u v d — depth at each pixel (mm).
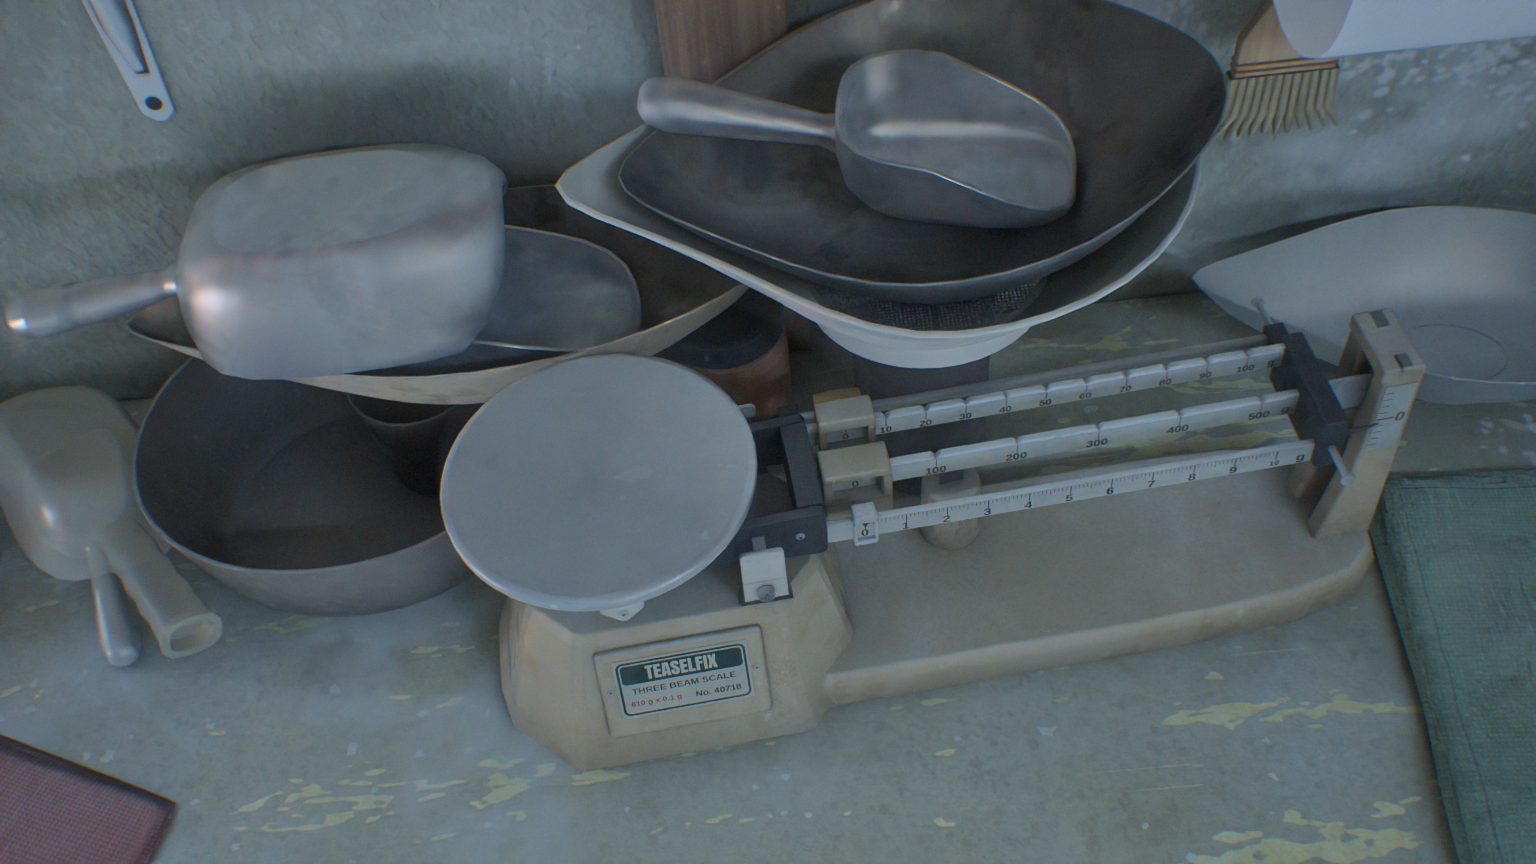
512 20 785
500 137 840
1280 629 808
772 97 757
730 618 741
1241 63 757
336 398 946
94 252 884
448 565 822
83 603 876
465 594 860
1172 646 806
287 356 774
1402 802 744
